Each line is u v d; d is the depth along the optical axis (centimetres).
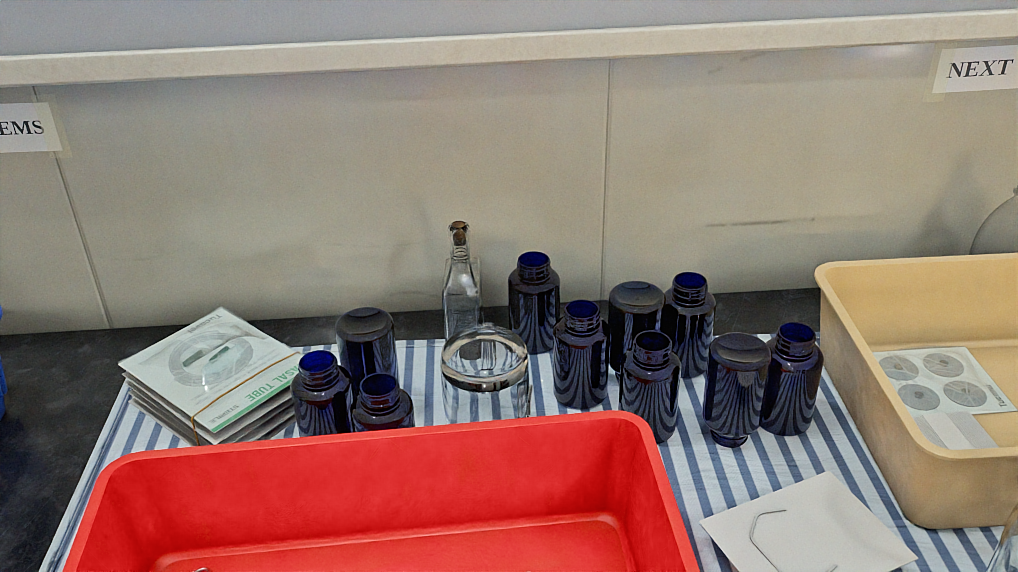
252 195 104.6
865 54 100.0
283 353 98.7
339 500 81.6
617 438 81.3
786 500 82.5
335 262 110.0
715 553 81.4
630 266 113.0
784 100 102.4
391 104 99.7
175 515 80.6
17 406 100.8
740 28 90.7
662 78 100.1
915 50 100.2
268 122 99.9
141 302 111.4
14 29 87.0
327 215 106.5
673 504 71.8
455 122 101.3
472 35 89.8
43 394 102.4
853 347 91.0
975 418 94.5
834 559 77.0
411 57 90.1
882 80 101.8
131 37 88.1
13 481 91.3
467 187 105.7
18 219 104.4
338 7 87.7
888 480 86.6
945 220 112.3
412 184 105.1
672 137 103.9
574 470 82.5
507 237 109.7
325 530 82.9
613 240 110.8
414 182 105.0
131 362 98.1
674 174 106.5
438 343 108.1
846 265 99.5
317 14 88.0
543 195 106.9
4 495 89.8
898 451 82.9
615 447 81.7
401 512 82.8
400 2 87.9
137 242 106.9
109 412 99.6
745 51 92.3
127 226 105.7
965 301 102.1
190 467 78.5
